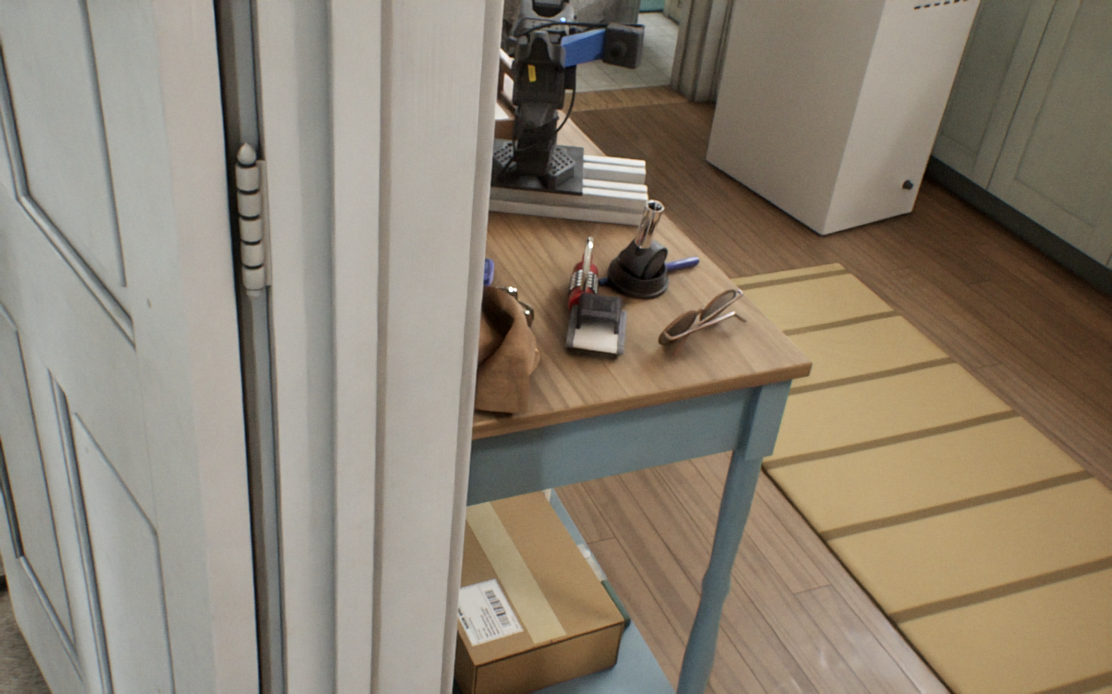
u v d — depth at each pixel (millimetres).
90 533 1240
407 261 788
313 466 856
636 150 3602
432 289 809
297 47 676
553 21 1212
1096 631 2058
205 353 761
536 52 1051
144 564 1053
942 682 1933
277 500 882
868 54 2931
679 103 3954
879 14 2875
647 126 3766
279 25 665
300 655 964
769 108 3277
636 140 3665
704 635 1493
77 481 1203
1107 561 2210
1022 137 3172
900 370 2685
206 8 645
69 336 1011
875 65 2956
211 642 912
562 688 1599
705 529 2183
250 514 895
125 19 664
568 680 1610
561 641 1556
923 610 2051
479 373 1119
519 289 1322
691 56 3916
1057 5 3015
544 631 1558
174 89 657
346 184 724
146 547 1029
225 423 802
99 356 946
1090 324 2945
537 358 1174
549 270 1364
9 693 1760
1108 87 2918
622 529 2163
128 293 865
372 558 917
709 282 1374
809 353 2713
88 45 759
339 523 882
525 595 1609
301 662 969
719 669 1908
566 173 1456
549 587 1626
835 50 3021
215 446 807
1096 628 2064
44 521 1420
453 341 842
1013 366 2752
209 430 796
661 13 4743
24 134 952
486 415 1121
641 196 1459
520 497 1777
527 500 1772
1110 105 2919
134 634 1174
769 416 1290
